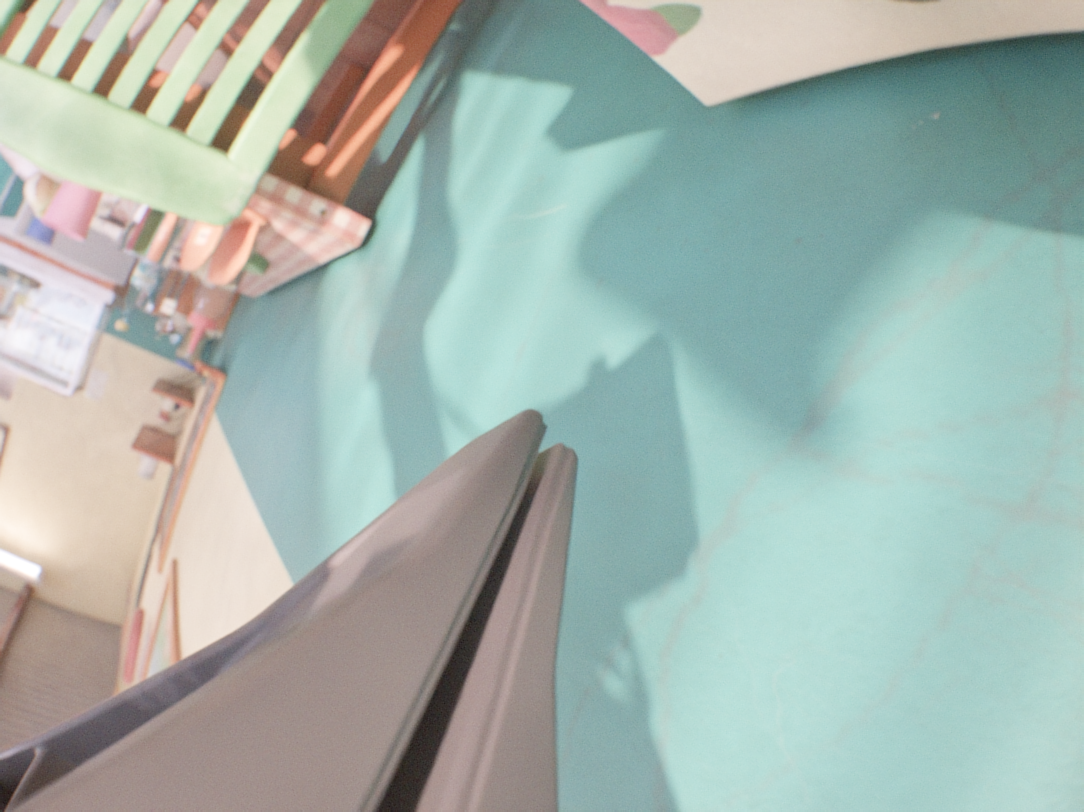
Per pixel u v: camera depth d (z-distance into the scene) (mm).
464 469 65
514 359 332
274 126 529
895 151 170
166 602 1306
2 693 2004
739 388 200
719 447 198
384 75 727
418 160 710
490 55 659
